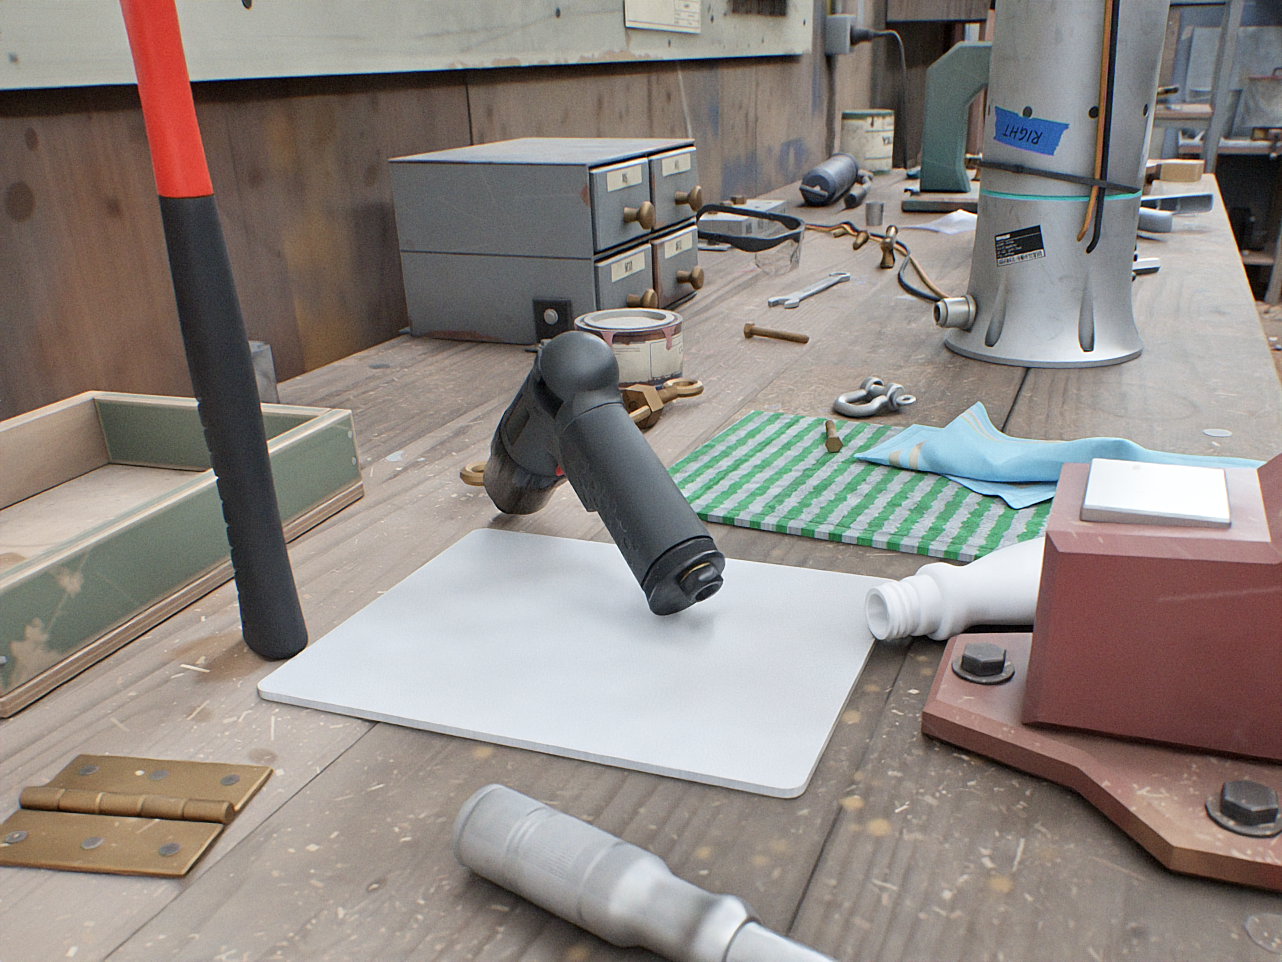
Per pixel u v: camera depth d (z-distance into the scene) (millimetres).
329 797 399
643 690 453
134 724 446
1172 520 364
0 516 624
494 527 624
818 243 1492
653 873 320
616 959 326
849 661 471
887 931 334
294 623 485
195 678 478
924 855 365
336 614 531
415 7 1025
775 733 423
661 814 386
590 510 530
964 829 376
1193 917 337
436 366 941
